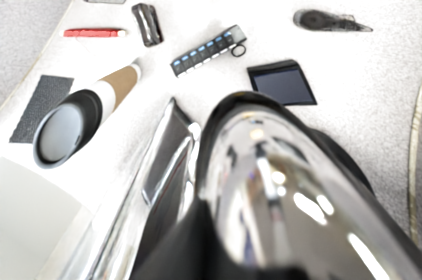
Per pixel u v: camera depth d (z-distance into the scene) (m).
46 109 0.277
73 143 0.154
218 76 0.240
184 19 0.260
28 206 0.653
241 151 0.056
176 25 0.261
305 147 0.058
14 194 0.639
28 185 0.662
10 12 0.234
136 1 0.279
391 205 0.204
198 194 0.069
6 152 0.278
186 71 0.230
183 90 0.246
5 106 0.289
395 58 0.214
